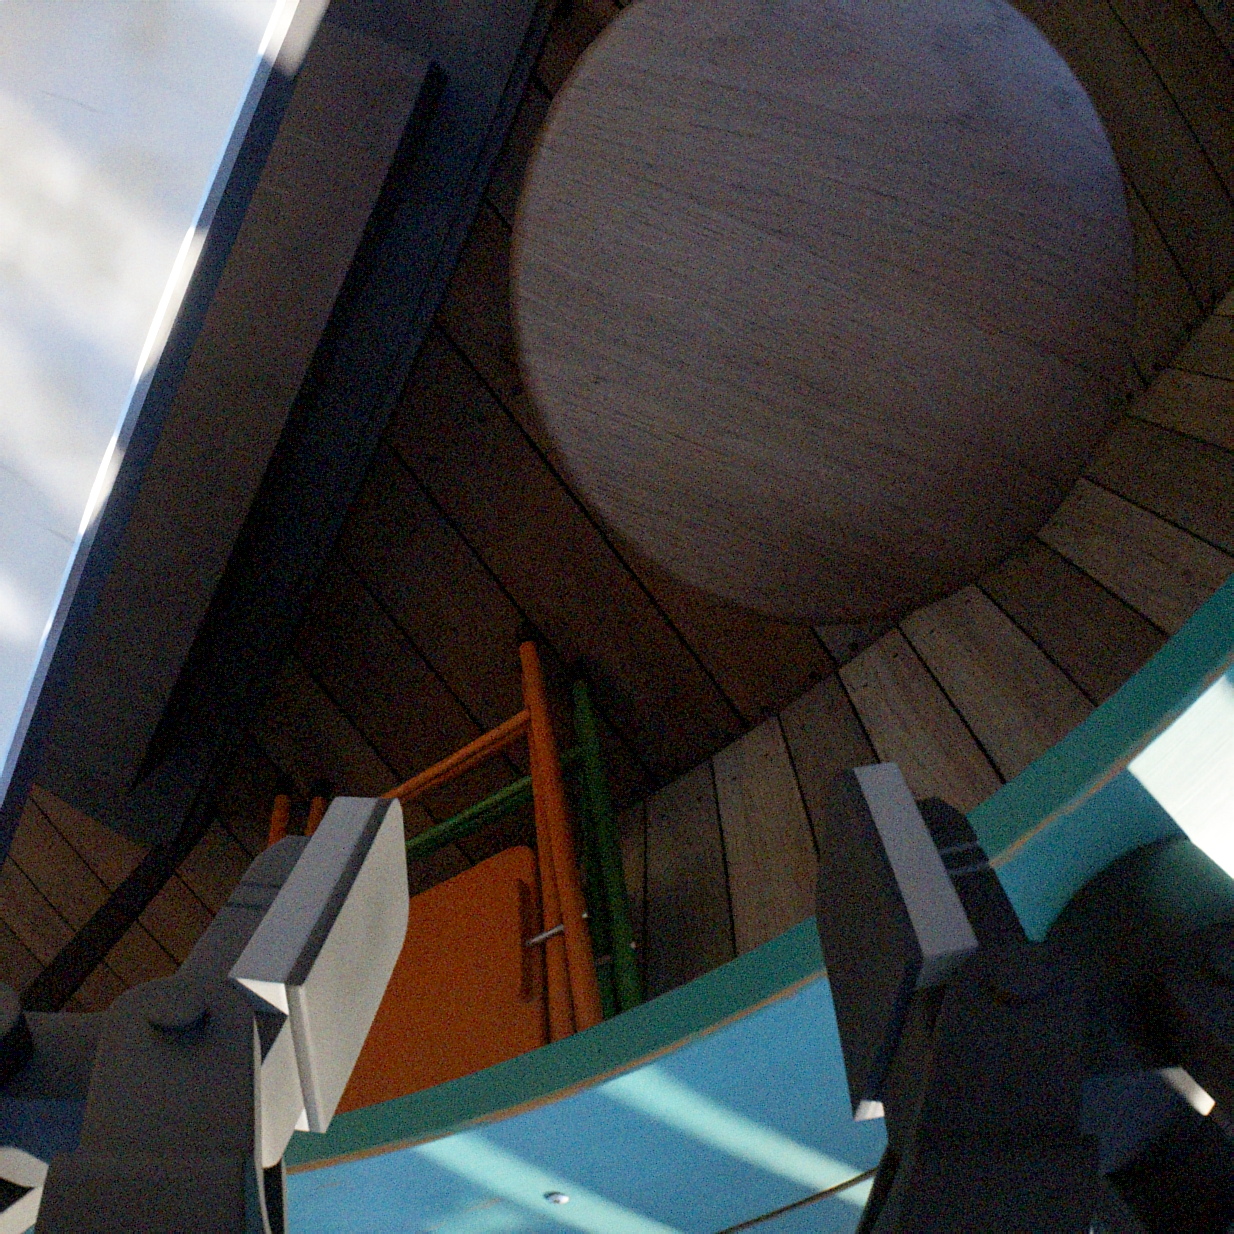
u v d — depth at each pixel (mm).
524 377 435
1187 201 852
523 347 433
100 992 1404
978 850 65
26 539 383
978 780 634
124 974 1385
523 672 1049
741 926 717
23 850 1428
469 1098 251
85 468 373
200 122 352
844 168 384
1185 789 162
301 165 969
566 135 422
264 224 983
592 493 424
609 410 421
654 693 1112
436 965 766
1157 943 126
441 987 732
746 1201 203
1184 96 844
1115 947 139
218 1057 56
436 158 1028
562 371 427
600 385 422
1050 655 691
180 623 1032
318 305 970
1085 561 754
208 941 79
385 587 1218
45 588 382
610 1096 221
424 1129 246
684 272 410
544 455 1152
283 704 1268
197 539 1021
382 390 1059
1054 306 350
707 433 408
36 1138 56
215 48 349
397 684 1217
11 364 381
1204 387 754
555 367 428
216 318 1003
